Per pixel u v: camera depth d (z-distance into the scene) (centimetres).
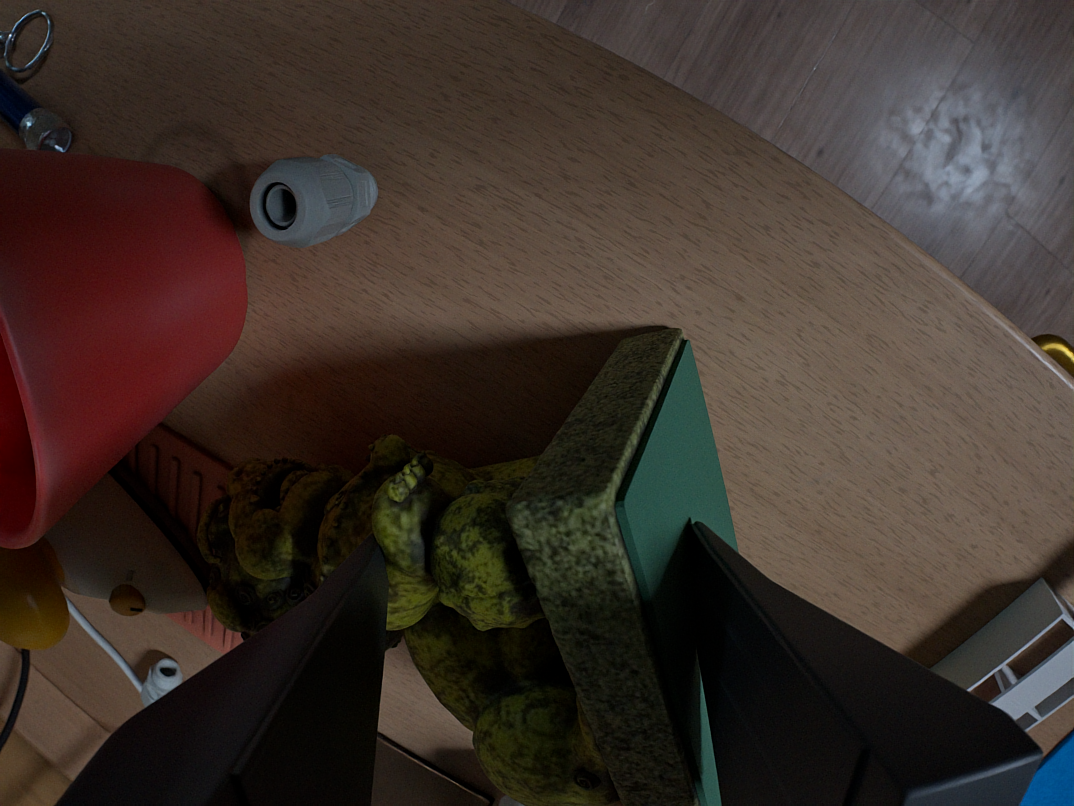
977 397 14.4
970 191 80.5
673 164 14.6
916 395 14.9
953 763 5.2
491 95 15.2
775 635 8.3
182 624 28.5
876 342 14.8
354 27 15.3
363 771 10.1
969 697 6.2
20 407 17.5
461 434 19.5
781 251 14.7
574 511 9.2
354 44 15.5
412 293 18.1
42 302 11.0
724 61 84.9
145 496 24.2
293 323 19.7
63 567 21.5
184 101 17.6
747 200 14.5
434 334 18.4
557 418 18.3
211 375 21.6
